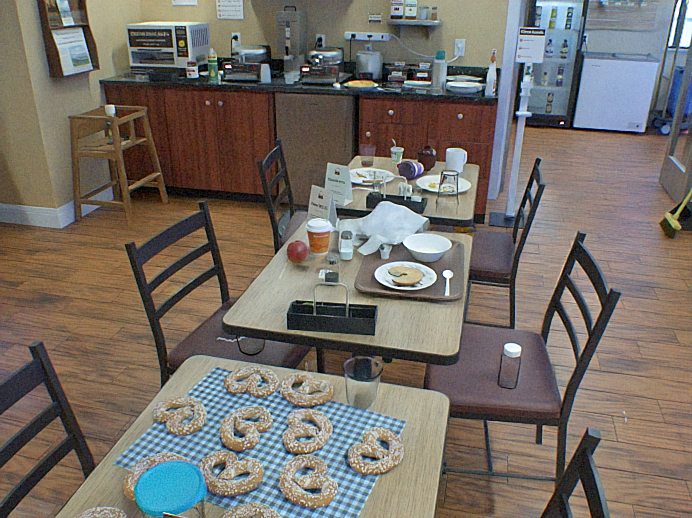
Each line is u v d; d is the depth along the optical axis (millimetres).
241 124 4139
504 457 2091
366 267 1766
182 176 4429
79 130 3916
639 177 5167
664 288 3265
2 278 3315
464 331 1952
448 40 4186
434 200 2351
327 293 1647
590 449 991
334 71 3948
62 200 3999
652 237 3930
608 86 6510
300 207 4389
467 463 2064
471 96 3664
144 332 2820
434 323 1506
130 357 2631
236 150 4233
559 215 4286
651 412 2308
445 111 3768
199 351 1835
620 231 4020
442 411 1197
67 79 3903
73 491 1926
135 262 1701
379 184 2234
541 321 2939
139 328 2852
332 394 1226
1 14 3440
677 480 1983
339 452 1088
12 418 2246
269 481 1022
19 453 2077
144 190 4667
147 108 4283
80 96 4052
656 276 3401
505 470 2034
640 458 2080
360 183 2516
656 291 3232
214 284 3272
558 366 2592
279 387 1262
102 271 3406
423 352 1388
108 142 4060
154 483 898
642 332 2847
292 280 1716
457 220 2168
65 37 3771
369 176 2589
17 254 3610
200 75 4410
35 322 2889
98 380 2475
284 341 1470
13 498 1143
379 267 1754
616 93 6520
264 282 1703
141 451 1083
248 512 938
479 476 2009
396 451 1062
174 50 4203
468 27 4118
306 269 1782
